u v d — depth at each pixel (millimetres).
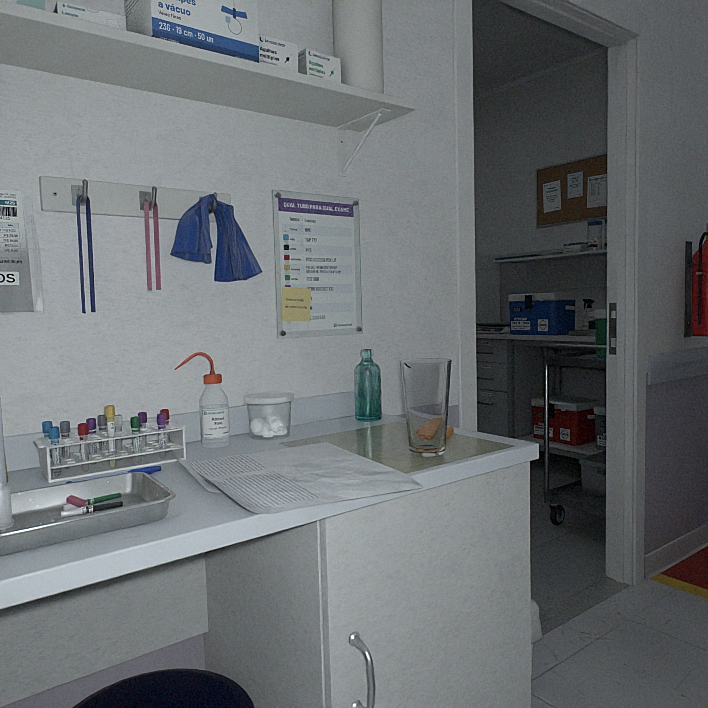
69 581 653
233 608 1154
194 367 1251
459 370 1716
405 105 1301
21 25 887
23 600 627
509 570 1140
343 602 905
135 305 1173
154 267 1192
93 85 1110
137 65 1043
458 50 1651
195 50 1017
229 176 1278
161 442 1078
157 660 1231
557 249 4444
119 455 1036
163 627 1204
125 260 1158
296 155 1374
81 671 1114
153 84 1132
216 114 1255
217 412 1175
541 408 4066
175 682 1013
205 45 1053
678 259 2482
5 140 1030
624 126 2254
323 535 886
